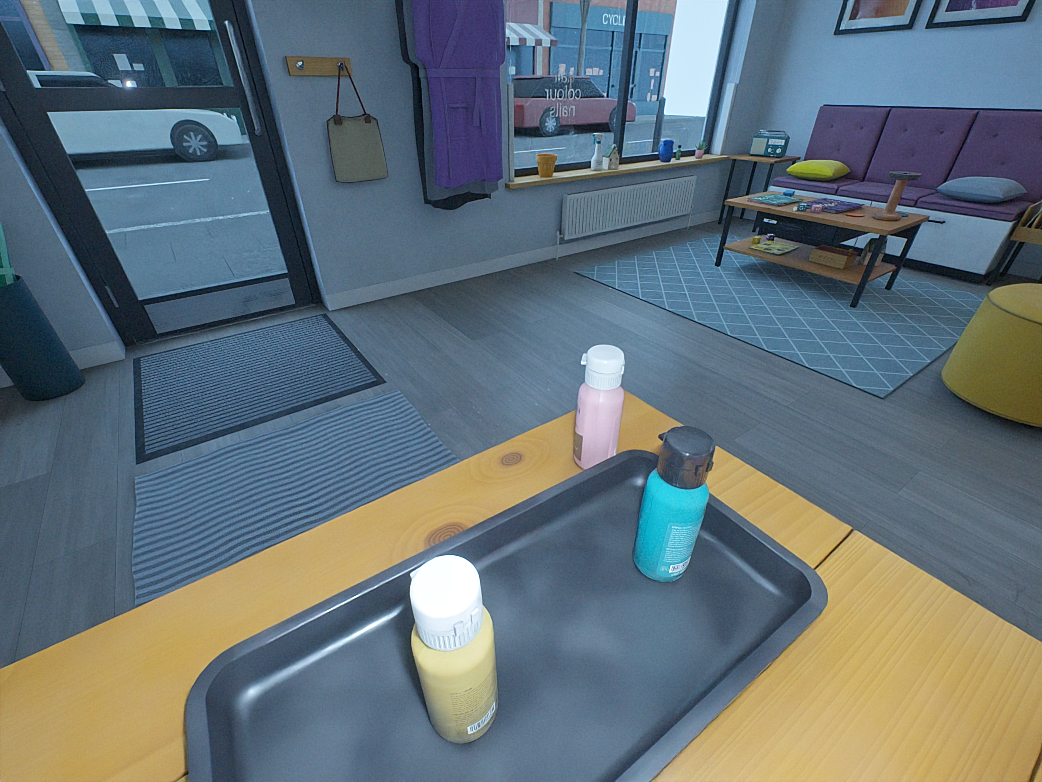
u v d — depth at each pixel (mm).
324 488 1452
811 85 3647
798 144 3852
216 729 229
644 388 1936
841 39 3406
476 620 191
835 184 3373
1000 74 2845
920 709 254
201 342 2298
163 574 1197
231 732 239
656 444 443
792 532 355
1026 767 233
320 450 1605
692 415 1776
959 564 1221
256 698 256
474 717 224
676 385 1954
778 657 278
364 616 288
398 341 2302
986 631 291
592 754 235
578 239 3473
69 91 1794
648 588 312
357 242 2547
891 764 234
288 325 2451
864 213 2656
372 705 254
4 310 1691
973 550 1257
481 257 3052
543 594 309
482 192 2639
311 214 2352
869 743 241
